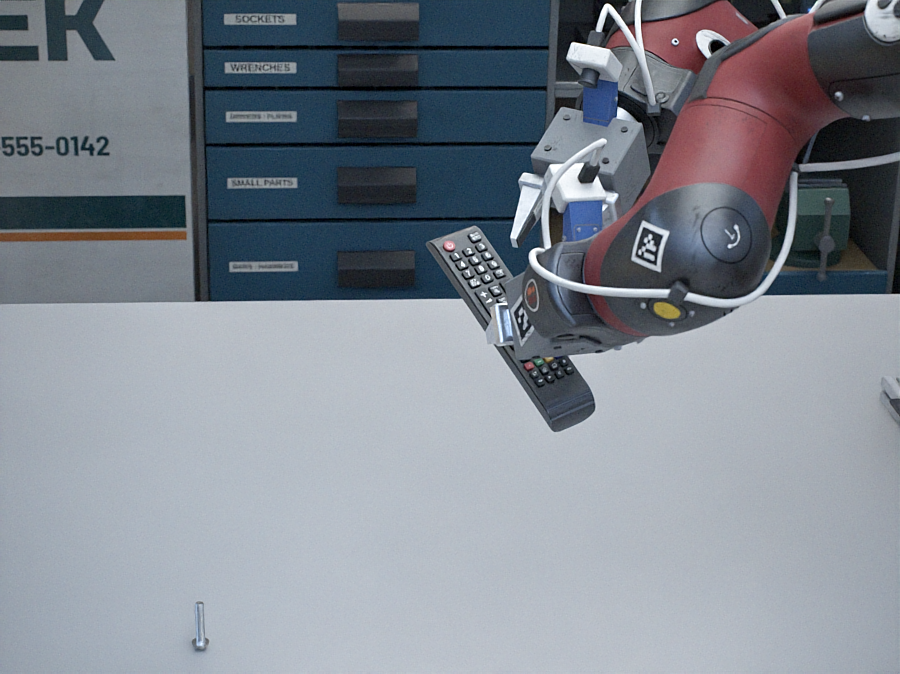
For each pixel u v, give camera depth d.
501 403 2.193
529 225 1.552
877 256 3.348
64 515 1.905
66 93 2.870
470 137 3.111
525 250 3.196
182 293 3.016
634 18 1.624
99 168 2.920
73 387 2.205
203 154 3.098
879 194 3.332
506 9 3.035
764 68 1.229
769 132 1.232
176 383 2.223
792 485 2.011
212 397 2.188
